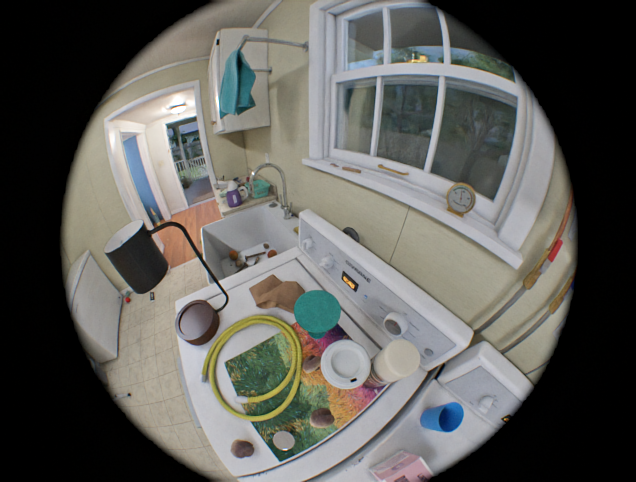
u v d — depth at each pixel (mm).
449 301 410
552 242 115
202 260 343
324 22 311
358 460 165
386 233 547
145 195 2338
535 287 172
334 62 455
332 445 201
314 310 329
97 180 636
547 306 131
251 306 493
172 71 671
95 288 707
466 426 152
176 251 2013
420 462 91
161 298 1368
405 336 362
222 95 513
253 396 285
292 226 950
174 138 7373
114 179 799
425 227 417
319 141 640
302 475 132
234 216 1070
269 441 200
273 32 491
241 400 261
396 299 363
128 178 1241
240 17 381
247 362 353
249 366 345
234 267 1094
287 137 829
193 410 220
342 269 510
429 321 299
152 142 1985
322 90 512
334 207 735
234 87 485
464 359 246
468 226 281
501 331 262
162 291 1444
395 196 419
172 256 1924
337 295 539
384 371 208
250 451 163
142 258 207
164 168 2424
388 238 547
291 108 693
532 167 131
